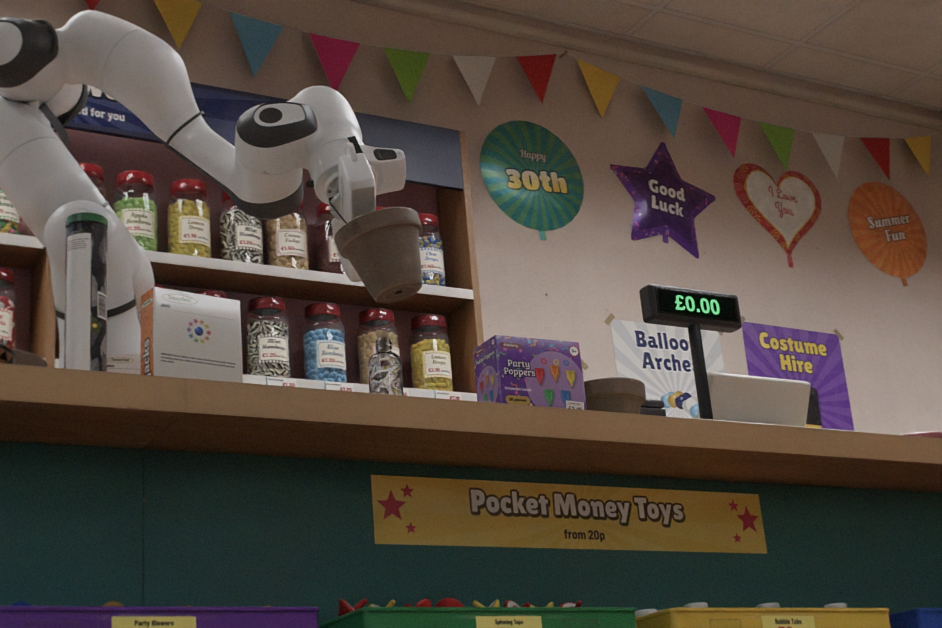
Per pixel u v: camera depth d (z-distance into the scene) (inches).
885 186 209.90
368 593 67.50
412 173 161.42
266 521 66.25
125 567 62.39
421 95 174.39
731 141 193.47
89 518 62.35
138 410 59.15
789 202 198.11
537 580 72.18
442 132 165.45
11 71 81.29
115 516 62.93
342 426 63.82
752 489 80.97
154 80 82.22
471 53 180.51
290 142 79.75
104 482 63.21
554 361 71.53
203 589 63.73
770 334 188.97
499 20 183.33
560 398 70.94
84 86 87.40
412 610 62.50
